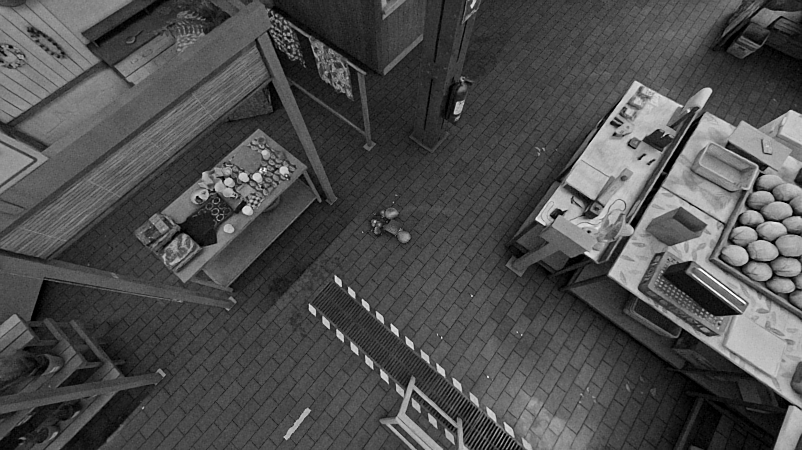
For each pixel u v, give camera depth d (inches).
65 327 115.60
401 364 126.90
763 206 102.70
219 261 127.06
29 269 57.18
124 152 58.66
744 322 92.95
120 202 63.71
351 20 153.34
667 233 98.94
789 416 85.80
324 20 167.52
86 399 107.99
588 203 107.94
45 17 118.54
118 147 56.69
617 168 112.56
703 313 91.34
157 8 139.95
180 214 109.09
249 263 127.65
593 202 104.22
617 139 116.70
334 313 128.30
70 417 102.88
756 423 108.56
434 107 128.10
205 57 58.82
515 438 113.55
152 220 102.26
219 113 69.54
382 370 121.12
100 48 131.92
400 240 135.34
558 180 139.59
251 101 150.78
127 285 77.86
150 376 115.04
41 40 121.38
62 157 50.72
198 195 111.23
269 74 75.07
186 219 108.47
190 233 105.98
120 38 133.84
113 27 131.06
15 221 51.21
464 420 115.46
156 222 102.02
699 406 110.96
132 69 136.23
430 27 99.45
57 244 59.37
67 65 131.67
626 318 120.34
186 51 57.15
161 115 59.21
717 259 98.46
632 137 117.00
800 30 175.53
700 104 108.04
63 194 54.91
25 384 101.06
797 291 94.00
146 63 139.11
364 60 170.77
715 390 112.00
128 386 105.46
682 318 93.99
